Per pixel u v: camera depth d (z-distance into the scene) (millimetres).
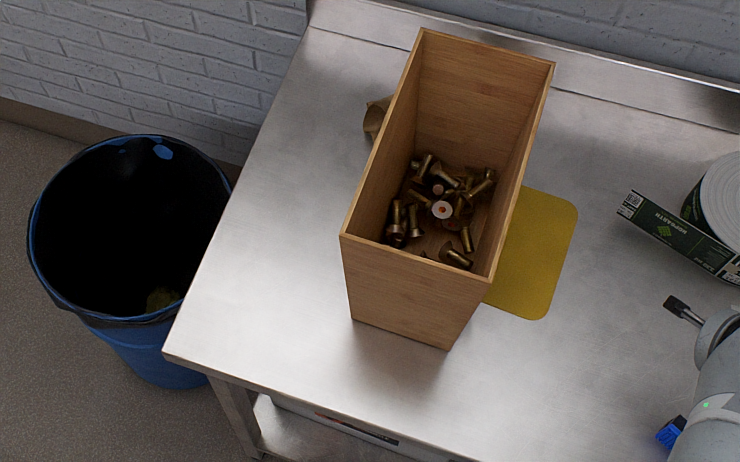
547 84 1004
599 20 1313
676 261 1216
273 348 1176
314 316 1197
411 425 1117
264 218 1277
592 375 1140
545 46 1294
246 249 1253
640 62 1268
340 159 1323
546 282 1205
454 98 1143
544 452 1093
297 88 1393
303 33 1453
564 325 1176
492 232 1039
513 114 1126
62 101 2234
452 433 1110
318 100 1379
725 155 1201
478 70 1076
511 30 1308
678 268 1210
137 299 2161
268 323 1195
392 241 1191
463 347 1166
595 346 1159
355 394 1140
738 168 1190
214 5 1628
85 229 1815
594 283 1204
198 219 1900
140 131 2228
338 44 1435
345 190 1295
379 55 1419
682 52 1311
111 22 1810
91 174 1725
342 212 1277
